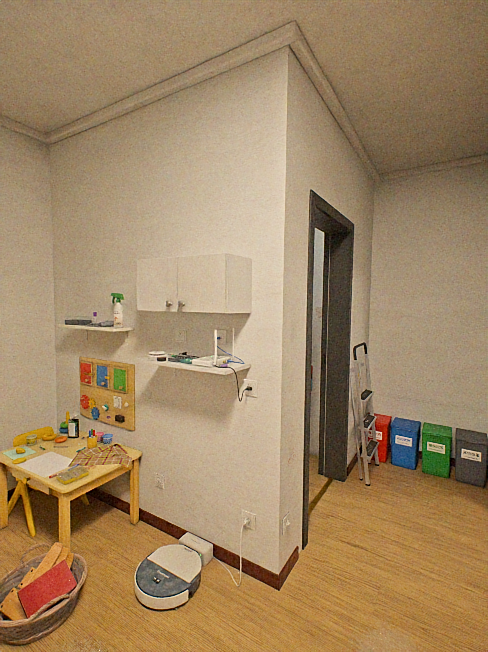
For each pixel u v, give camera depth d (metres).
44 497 2.549
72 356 2.629
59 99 2.134
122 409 2.325
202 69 1.786
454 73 1.862
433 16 1.502
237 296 1.643
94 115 2.260
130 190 2.198
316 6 1.450
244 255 1.770
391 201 3.272
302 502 2.018
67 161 2.534
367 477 2.742
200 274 1.627
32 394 2.616
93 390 2.486
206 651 1.452
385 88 1.984
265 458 1.764
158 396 2.157
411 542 2.115
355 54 1.719
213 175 1.849
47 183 2.645
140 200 2.155
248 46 1.639
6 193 2.414
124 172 2.219
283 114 1.619
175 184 1.995
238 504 1.868
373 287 3.394
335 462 2.822
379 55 1.726
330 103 2.035
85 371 2.507
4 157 2.397
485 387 2.957
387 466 3.078
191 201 1.939
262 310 1.730
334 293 2.756
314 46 1.667
